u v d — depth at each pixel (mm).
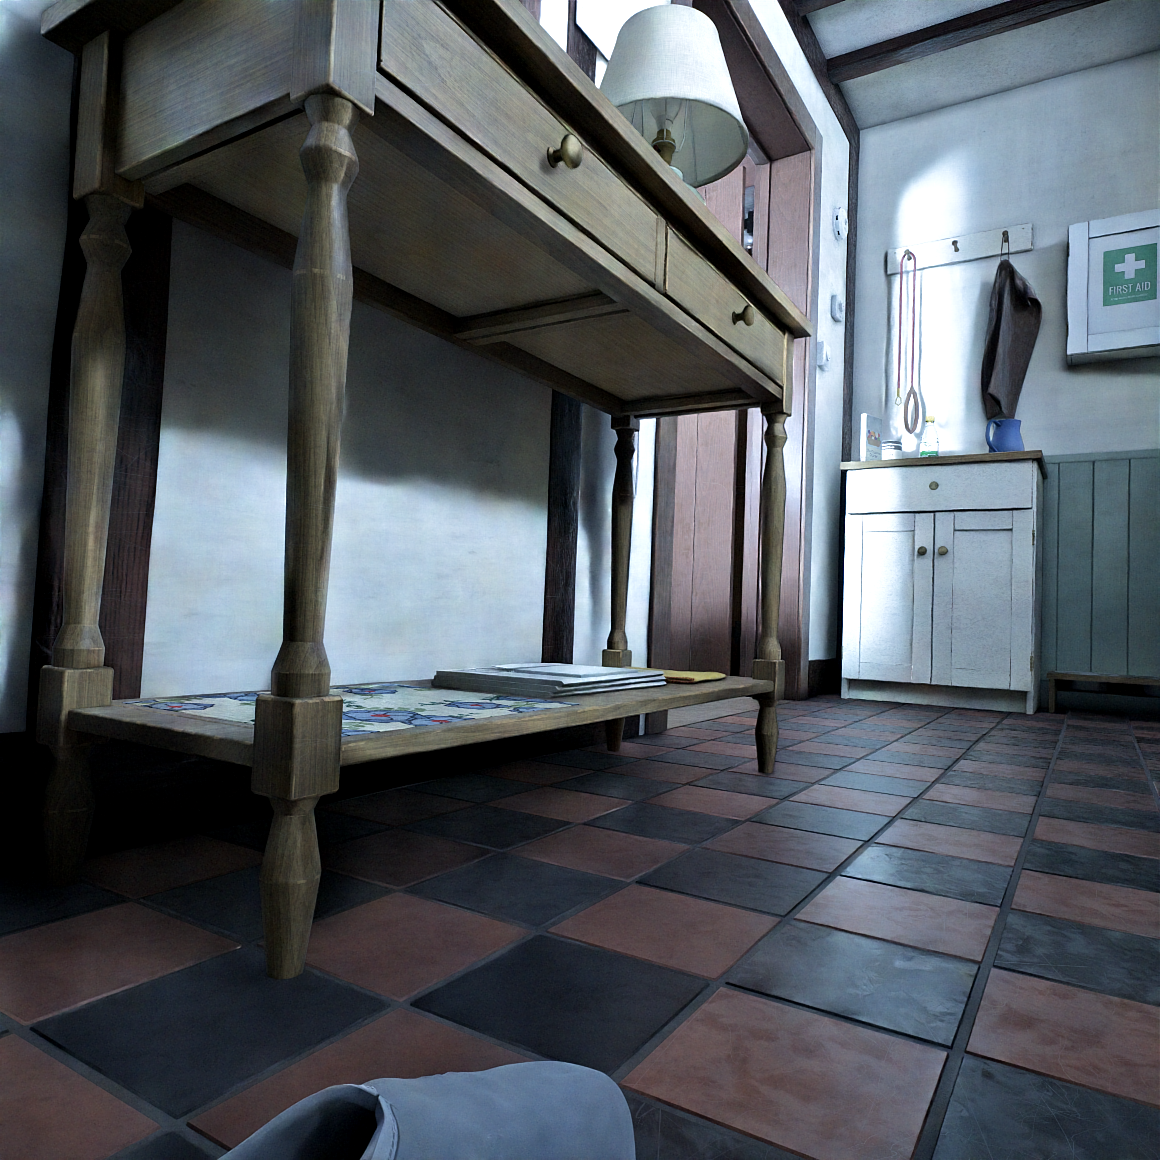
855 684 2976
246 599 985
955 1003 583
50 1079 449
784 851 953
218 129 686
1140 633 2831
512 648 1436
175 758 904
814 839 1011
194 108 700
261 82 653
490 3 711
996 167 3163
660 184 997
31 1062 464
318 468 592
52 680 742
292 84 610
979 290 3169
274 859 577
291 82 611
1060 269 3028
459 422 1310
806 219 2879
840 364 3248
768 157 2938
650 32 1406
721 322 1212
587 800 1174
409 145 698
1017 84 3120
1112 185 2956
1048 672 2767
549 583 1522
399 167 785
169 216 893
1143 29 2812
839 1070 489
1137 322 2784
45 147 792
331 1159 327
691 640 3022
